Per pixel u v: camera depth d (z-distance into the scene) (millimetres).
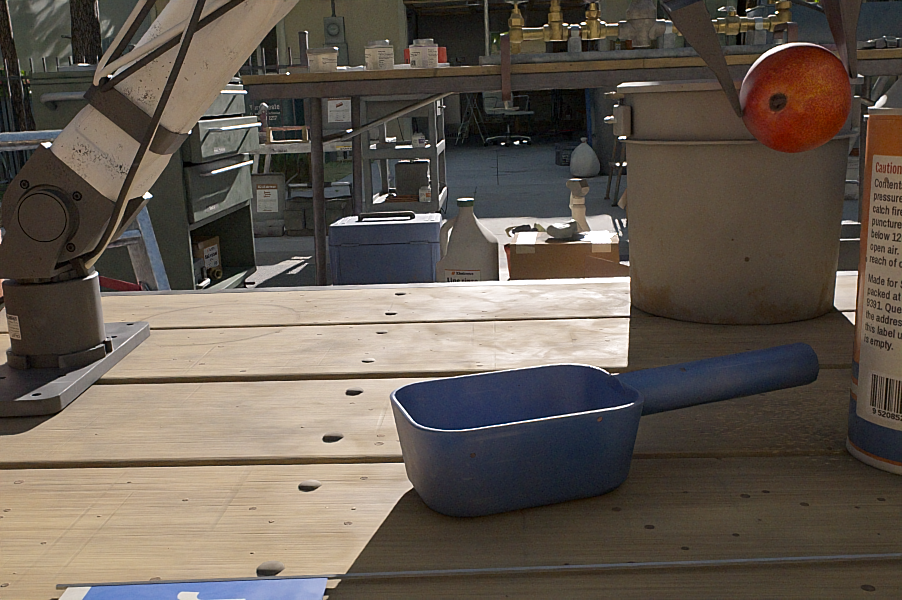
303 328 751
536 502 404
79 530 407
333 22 12916
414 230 2532
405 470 458
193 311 831
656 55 2117
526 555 369
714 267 700
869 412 437
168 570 368
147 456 491
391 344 691
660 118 700
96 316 643
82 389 602
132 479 460
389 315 786
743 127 667
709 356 629
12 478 467
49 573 370
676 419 515
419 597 341
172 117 592
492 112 13994
